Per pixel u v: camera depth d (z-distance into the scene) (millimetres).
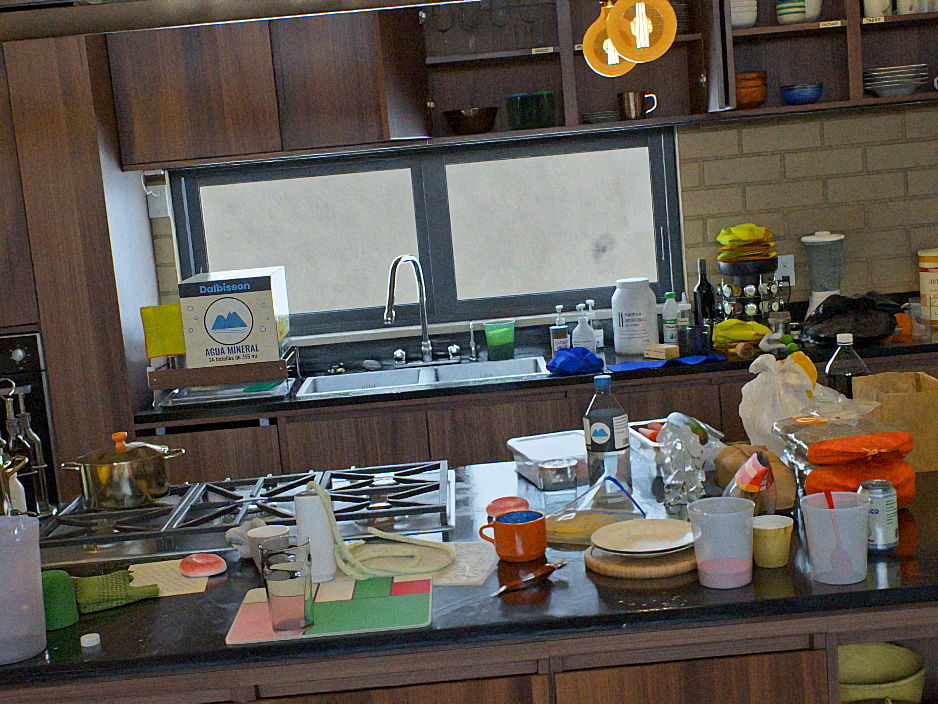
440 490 2986
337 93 4715
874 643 2830
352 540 2833
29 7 4398
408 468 3262
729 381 4656
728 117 4796
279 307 4740
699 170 5133
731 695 2258
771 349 4621
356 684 2300
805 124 5111
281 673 2242
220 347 4616
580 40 4878
